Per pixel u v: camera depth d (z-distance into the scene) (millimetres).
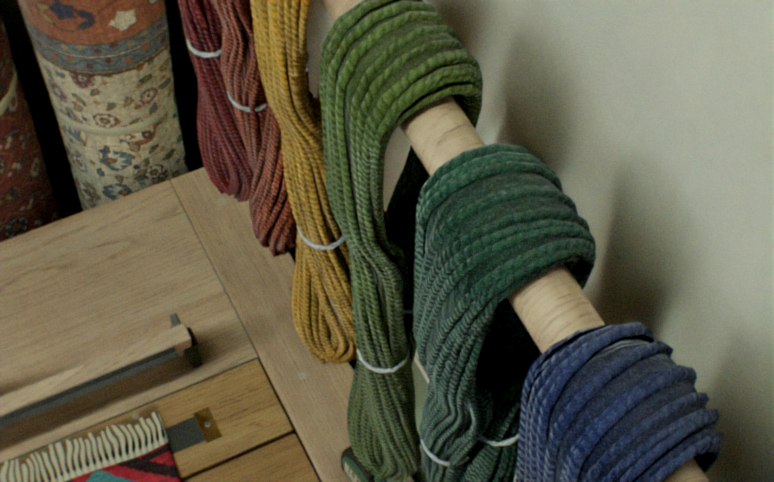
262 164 1082
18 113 1559
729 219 687
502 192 640
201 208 1657
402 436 1020
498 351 780
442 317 691
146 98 1589
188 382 1530
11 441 1484
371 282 847
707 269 728
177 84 1948
